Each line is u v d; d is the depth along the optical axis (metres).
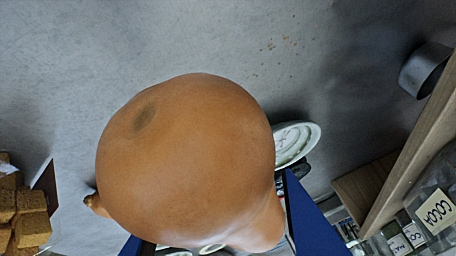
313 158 0.510
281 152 0.425
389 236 0.536
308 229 0.110
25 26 0.189
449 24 0.358
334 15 0.279
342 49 0.321
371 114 0.465
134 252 0.135
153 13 0.214
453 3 0.330
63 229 0.390
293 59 0.305
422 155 0.288
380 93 0.425
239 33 0.255
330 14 0.277
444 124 0.243
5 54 0.197
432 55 0.343
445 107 0.218
